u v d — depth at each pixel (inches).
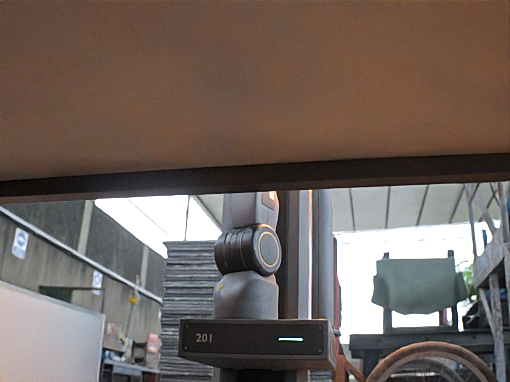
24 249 306.67
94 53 23.80
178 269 115.97
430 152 31.93
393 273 126.11
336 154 32.82
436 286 122.45
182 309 111.46
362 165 32.95
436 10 20.16
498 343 95.12
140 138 31.75
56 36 22.55
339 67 24.34
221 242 45.43
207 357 38.47
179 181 35.22
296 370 47.79
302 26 21.73
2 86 26.38
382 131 29.82
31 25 21.76
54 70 25.08
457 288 121.45
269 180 33.88
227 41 22.88
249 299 41.78
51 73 25.32
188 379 105.79
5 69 24.91
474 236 119.41
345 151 32.38
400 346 120.34
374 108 27.57
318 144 31.68
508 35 21.11
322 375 100.66
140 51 23.67
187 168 35.52
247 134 30.88
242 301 41.69
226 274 45.11
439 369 93.38
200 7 20.82
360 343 122.69
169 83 26.12
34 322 101.94
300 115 28.63
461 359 70.26
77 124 30.26
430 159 32.15
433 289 122.35
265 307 42.05
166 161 34.68
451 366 695.93
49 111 28.87
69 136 31.70
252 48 23.30
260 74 25.18
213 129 30.45
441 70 23.98
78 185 36.87
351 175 32.84
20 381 95.49
